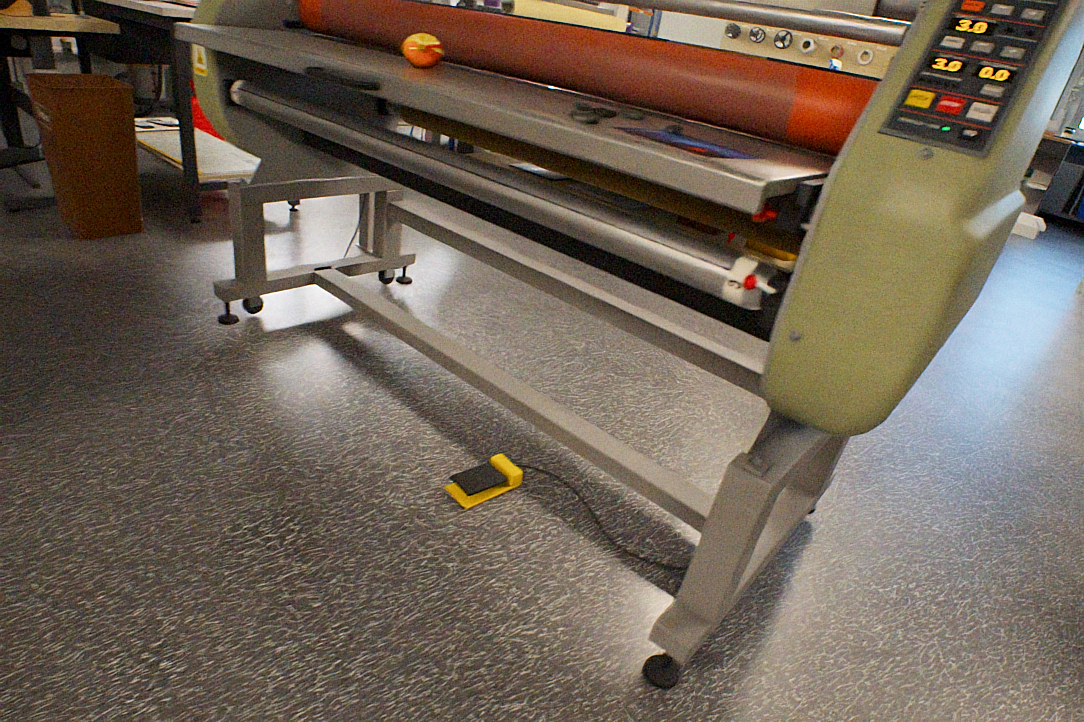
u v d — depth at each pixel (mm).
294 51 1220
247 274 2020
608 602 1287
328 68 1149
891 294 723
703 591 1096
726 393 2165
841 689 1177
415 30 1456
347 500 1430
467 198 1541
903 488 1815
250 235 1970
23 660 976
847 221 732
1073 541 1703
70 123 2258
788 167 804
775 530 1358
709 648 1221
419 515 1425
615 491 1608
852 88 910
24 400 1550
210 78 1714
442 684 1071
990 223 746
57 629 1035
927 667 1250
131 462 1422
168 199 3068
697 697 1122
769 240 1349
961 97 685
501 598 1255
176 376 1751
